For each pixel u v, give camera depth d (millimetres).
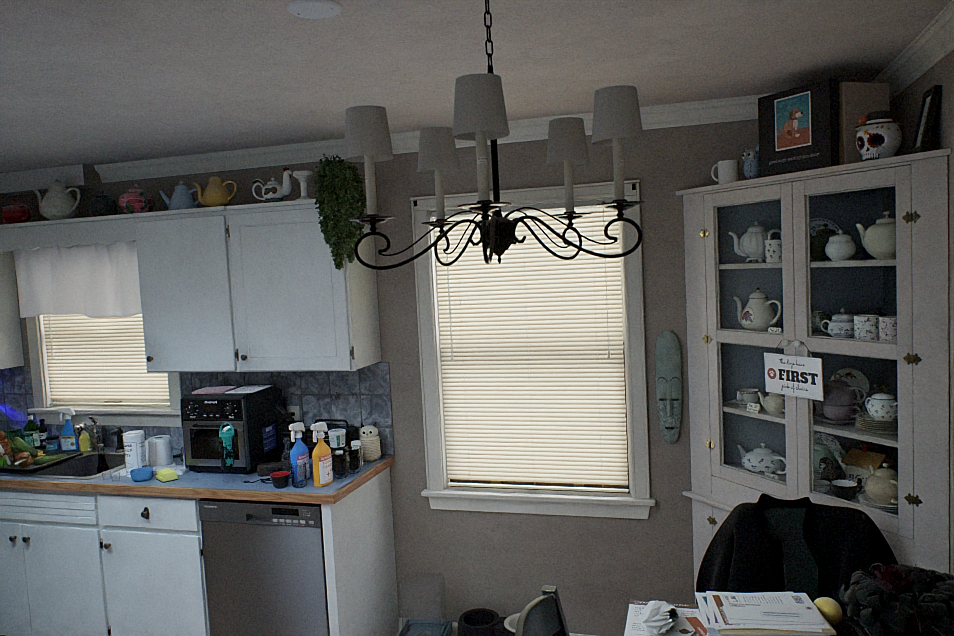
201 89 2557
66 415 4221
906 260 2383
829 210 3115
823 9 2029
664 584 3451
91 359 4295
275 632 3323
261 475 3498
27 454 3870
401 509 3799
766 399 3001
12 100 2566
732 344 3269
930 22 2192
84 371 4319
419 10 1879
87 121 2968
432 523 3756
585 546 3542
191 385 4086
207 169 3944
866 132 2490
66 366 4351
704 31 2180
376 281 3727
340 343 3457
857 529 2405
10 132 3098
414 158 3622
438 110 3113
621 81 2759
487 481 3715
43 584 3693
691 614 2265
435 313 3666
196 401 3550
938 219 2281
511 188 3499
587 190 3383
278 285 3524
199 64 2255
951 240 2239
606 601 3536
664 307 3347
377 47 2177
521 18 1982
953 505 2286
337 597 3231
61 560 3647
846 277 3118
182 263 3665
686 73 2684
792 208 2767
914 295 2368
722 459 3206
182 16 1831
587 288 3456
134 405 4224
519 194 3473
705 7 1965
